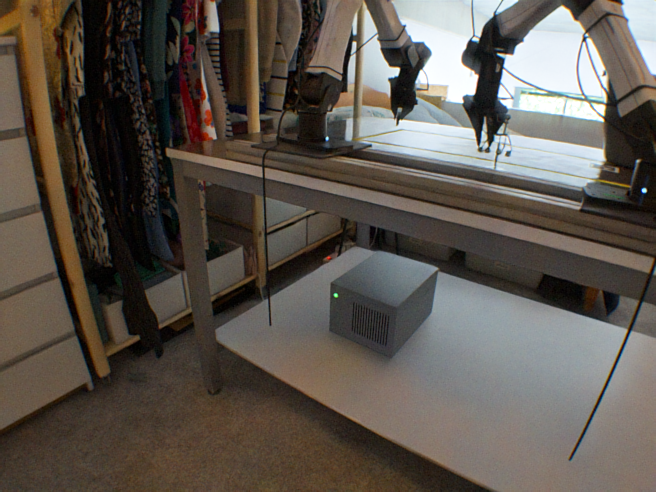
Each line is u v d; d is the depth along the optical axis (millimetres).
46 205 1566
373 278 1378
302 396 1435
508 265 2243
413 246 2594
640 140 506
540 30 6223
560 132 3004
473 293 1684
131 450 1165
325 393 1142
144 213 1482
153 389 1423
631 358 1267
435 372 1231
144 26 1223
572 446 948
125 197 1311
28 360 1149
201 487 1071
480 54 871
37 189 1074
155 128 1310
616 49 542
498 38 789
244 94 1803
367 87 3240
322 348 1332
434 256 2533
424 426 1032
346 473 1142
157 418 1298
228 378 1505
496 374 1220
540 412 1066
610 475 853
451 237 678
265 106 1829
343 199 789
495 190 615
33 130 1320
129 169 1324
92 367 1502
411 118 2881
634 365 1232
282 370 1226
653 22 3927
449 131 1519
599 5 546
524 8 714
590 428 999
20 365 1129
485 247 647
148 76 1290
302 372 1221
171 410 1337
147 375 1489
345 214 797
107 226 1284
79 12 978
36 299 1140
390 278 1381
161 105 1330
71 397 1342
